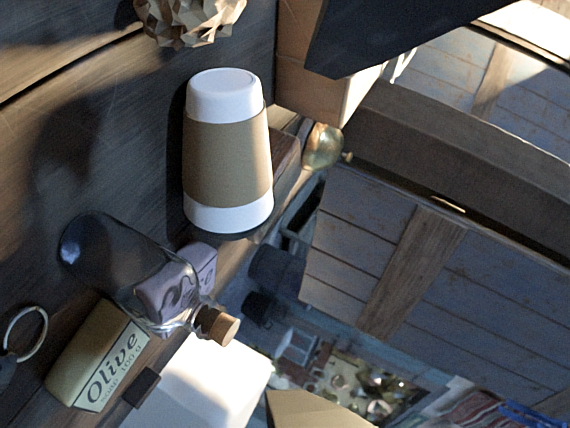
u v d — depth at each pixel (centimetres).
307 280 91.5
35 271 17.9
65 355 21.9
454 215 59.3
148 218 26.1
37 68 13.4
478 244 59.2
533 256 55.1
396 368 412.5
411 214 62.7
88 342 22.5
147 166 23.5
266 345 420.5
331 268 83.5
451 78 150.7
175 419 84.9
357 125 57.5
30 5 11.6
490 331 71.4
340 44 8.4
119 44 16.9
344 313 93.3
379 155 58.9
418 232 64.1
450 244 62.0
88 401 22.2
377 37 8.0
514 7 117.3
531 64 127.6
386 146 57.3
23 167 14.9
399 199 61.9
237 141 22.4
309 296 95.9
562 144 140.0
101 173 19.9
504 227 64.0
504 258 58.0
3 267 15.8
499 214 53.9
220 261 42.0
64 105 15.6
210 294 43.5
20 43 12.1
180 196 28.8
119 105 18.9
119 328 23.1
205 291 33.6
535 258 55.0
